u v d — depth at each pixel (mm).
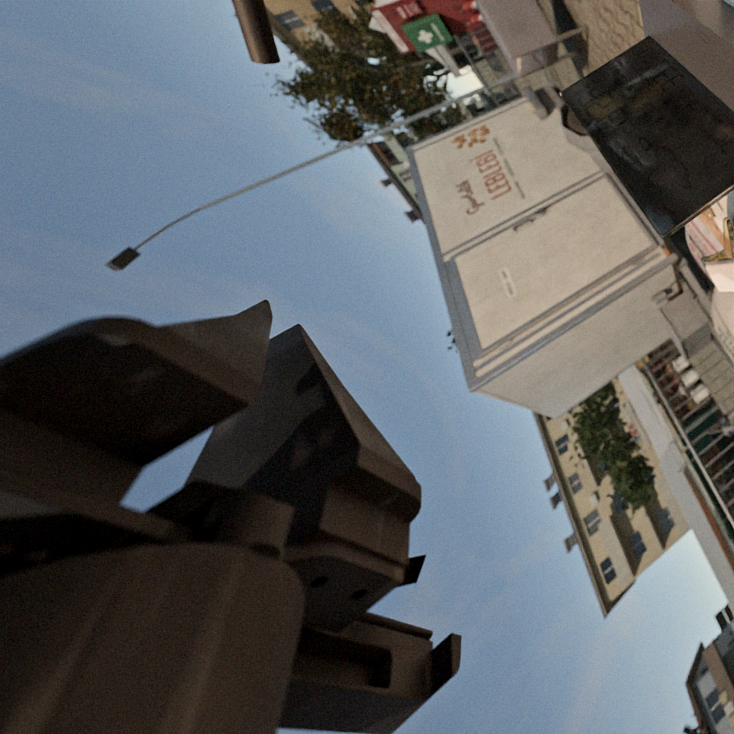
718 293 1491
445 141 3747
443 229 3094
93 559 55
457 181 3404
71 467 64
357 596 91
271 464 99
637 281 2663
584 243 2865
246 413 113
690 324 2887
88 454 67
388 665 101
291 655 67
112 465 69
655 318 3289
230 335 90
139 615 53
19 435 61
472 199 3260
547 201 3173
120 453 70
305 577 82
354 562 87
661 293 2962
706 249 1797
